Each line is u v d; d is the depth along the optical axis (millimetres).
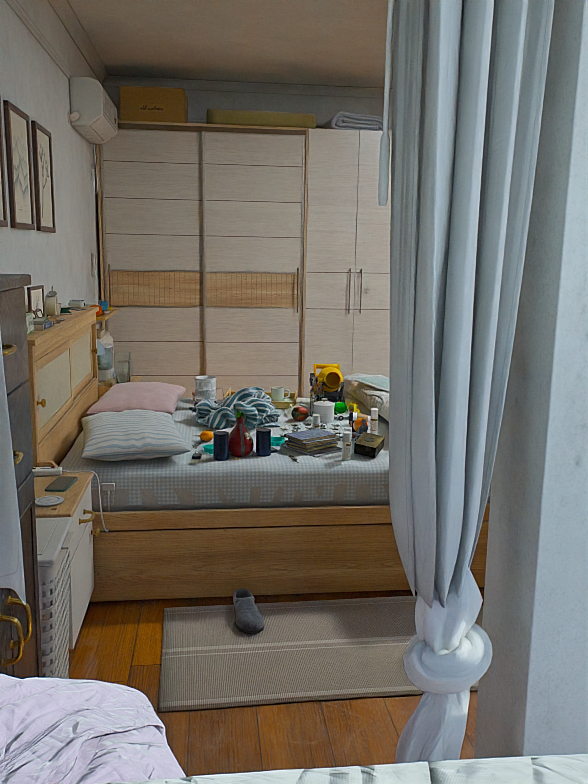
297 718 2247
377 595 3057
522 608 1199
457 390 1038
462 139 992
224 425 3556
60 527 2225
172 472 2953
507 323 1114
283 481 2994
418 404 1053
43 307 3435
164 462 3032
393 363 1117
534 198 1149
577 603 1166
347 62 5479
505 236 1117
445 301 1055
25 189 3448
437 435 1079
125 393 3824
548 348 1103
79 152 4992
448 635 1143
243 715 2257
